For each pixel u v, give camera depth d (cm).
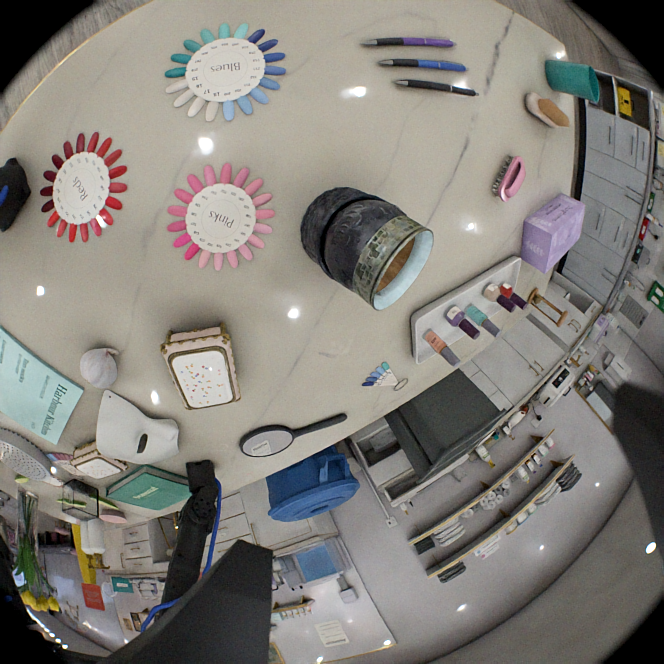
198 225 18.8
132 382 25.6
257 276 25.0
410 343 44.7
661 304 106.6
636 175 63.1
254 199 19.6
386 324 38.5
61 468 26.8
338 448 198.0
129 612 119.1
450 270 36.5
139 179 13.7
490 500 147.7
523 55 11.5
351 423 56.2
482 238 34.6
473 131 21.2
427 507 176.3
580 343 192.1
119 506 43.9
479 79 15.7
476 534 146.1
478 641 73.5
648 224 82.1
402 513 179.7
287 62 11.7
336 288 30.3
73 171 9.4
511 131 22.0
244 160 17.0
